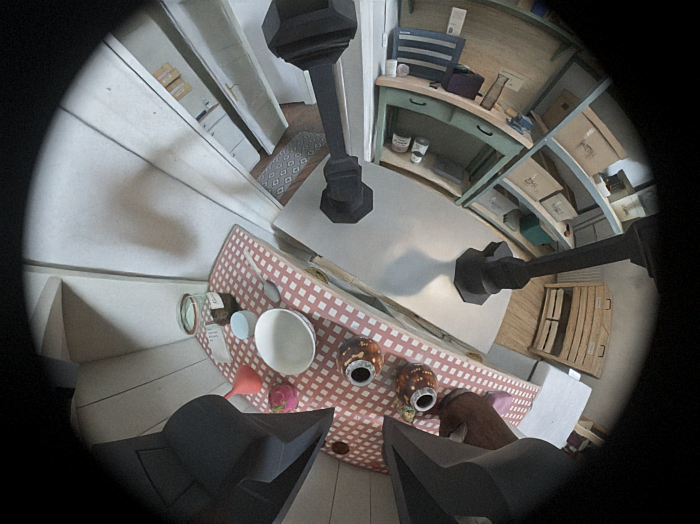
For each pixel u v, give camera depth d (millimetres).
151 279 163
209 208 286
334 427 209
